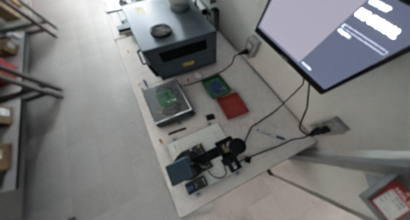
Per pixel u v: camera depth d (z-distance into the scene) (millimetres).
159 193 1265
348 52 277
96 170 1341
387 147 393
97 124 1547
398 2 202
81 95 1709
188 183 527
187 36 576
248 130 653
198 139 613
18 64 1667
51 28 2256
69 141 1460
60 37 2165
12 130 1310
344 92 425
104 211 1200
